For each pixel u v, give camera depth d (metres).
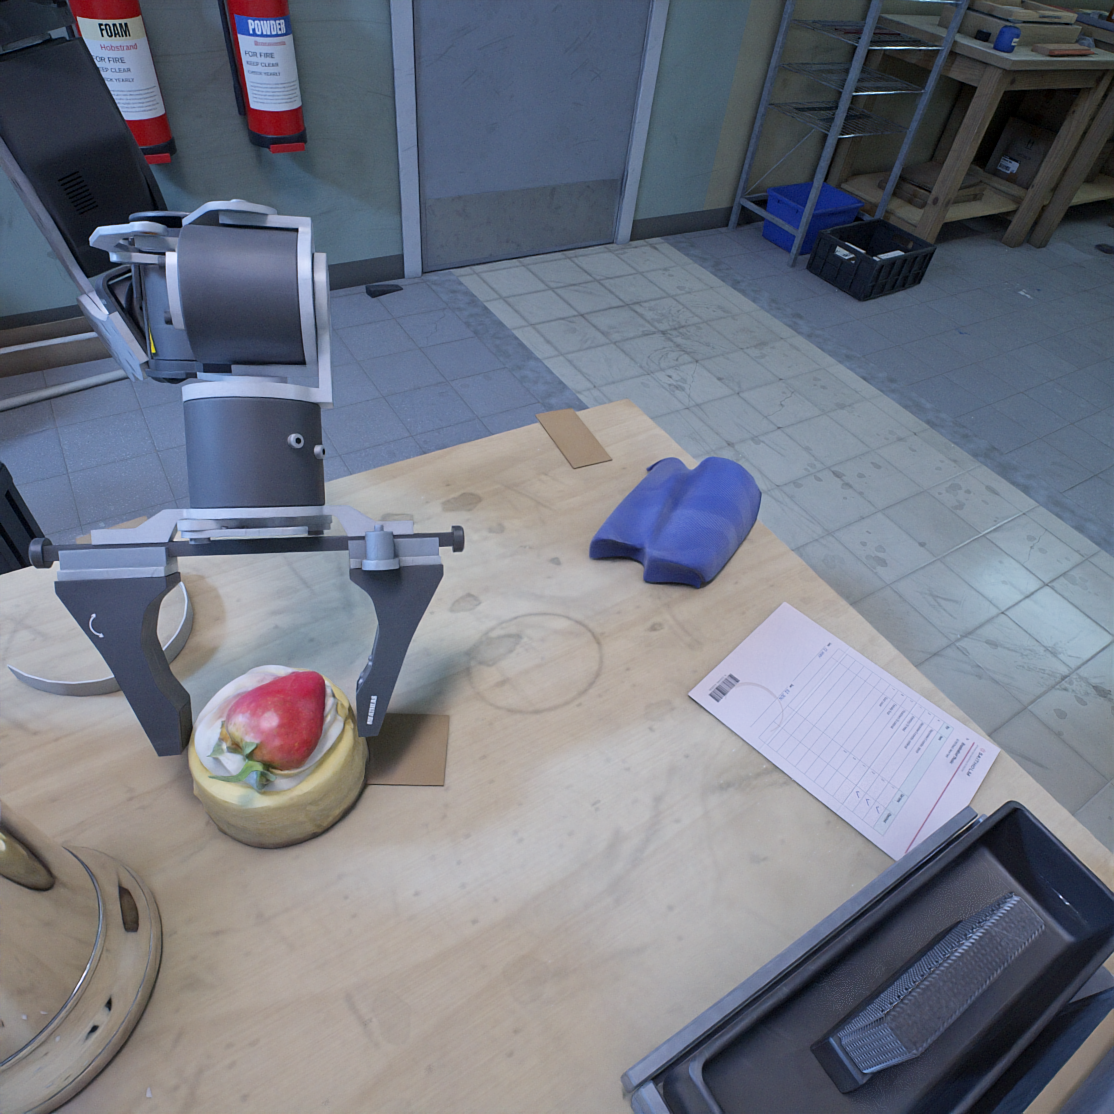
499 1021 0.290
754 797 0.371
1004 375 2.557
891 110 3.263
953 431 2.263
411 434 1.945
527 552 0.473
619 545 0.468
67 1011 0.245
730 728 0.398
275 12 1.710
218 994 0.285
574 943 0.314
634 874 0.337
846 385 2.379
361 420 1.963
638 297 2.638
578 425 0.572
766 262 2.987
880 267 2.749
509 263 2.711
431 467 0.520
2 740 0.345
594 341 2.386
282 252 0.289
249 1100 0.263
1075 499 2.088
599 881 0.333
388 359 2.180
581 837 0.347
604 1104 0.274
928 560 1.832
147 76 1.669
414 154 2.260
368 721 0.329
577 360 2.293
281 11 1.721
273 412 0.293
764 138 2.981
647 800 0.364
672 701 0.406
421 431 1.959
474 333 2.337
